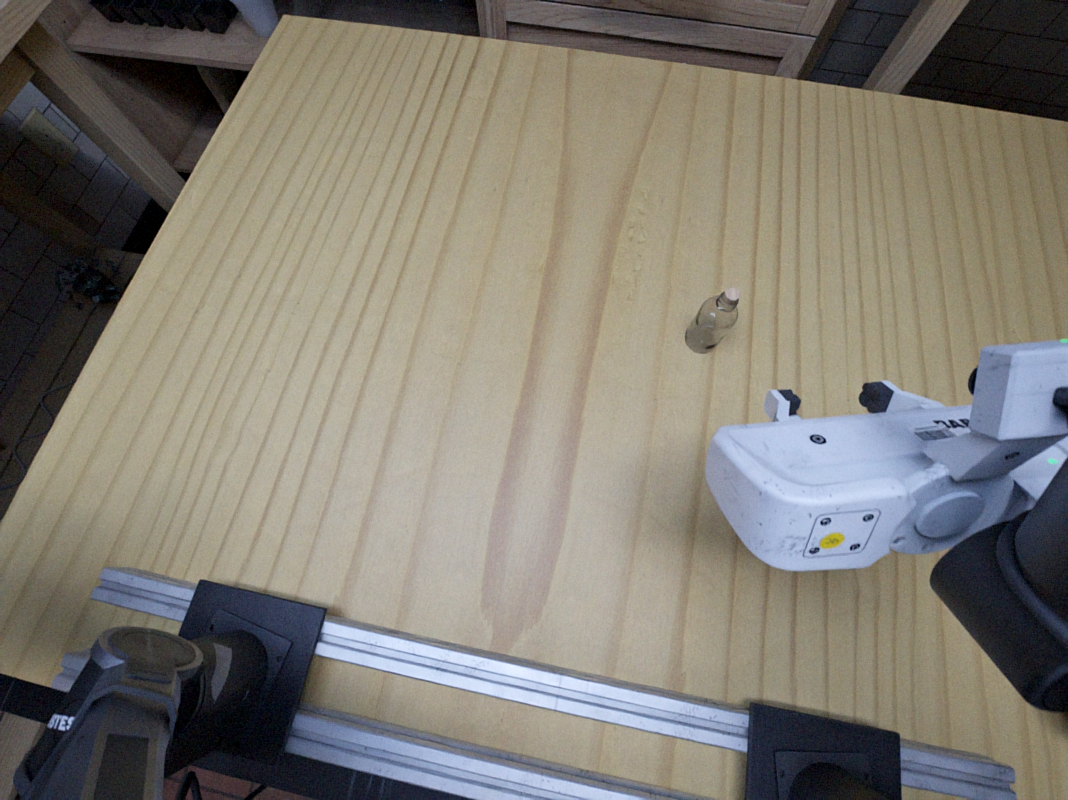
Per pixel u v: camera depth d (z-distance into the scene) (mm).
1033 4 1036
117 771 211
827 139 647
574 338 547
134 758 223
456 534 476
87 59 1071
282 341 549
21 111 986
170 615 424
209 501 488
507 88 683
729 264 580
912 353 539
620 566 464
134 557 469
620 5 724
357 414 518
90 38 1022
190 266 584
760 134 650
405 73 695
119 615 452
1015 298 562
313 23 735
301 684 400
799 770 373
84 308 1037
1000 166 631
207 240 597
